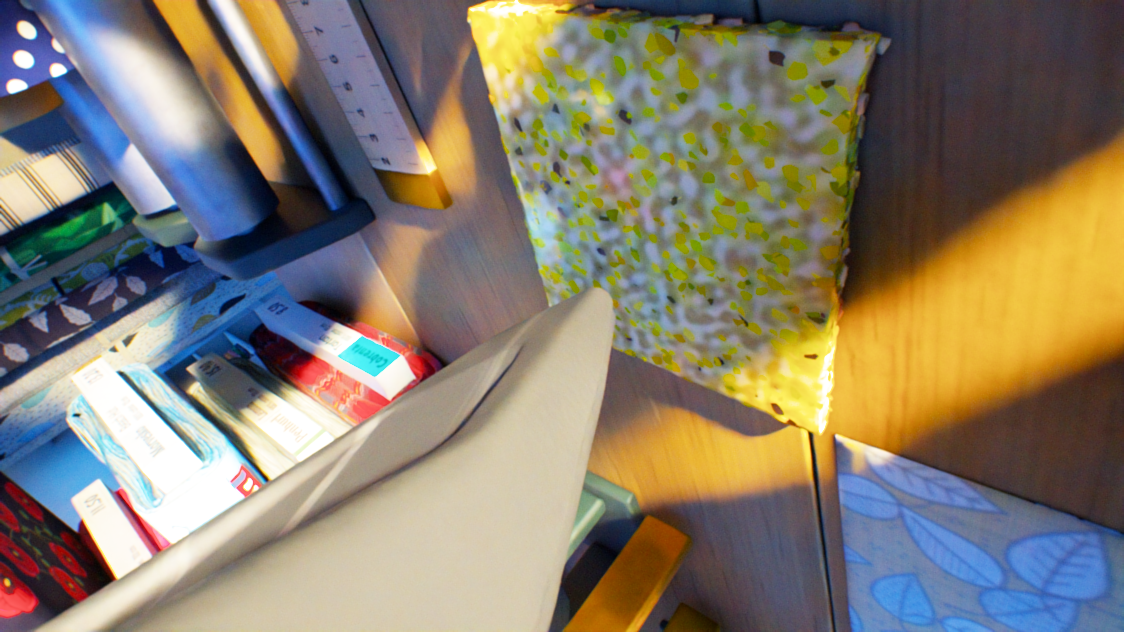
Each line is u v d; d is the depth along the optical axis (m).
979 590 0.187
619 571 0.271
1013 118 0.107
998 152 0.112
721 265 0.159
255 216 0.289
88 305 1.340
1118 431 0.130
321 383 0.371
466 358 0.055
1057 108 0.103
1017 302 0.126
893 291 0.143
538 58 0.155
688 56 0.128
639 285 0.185
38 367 1.436
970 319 0.135
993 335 0.134
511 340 0.051
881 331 0.152
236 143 0.282
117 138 0.331
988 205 0.119
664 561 0.268
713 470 0.243
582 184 0.173
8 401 1.410
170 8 0.302
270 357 0.408
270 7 0.242
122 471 0.314
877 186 0.130
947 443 0.161
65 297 1.334
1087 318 0.120
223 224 0.284
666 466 0.266
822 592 0.248
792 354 0.162
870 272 0.144
